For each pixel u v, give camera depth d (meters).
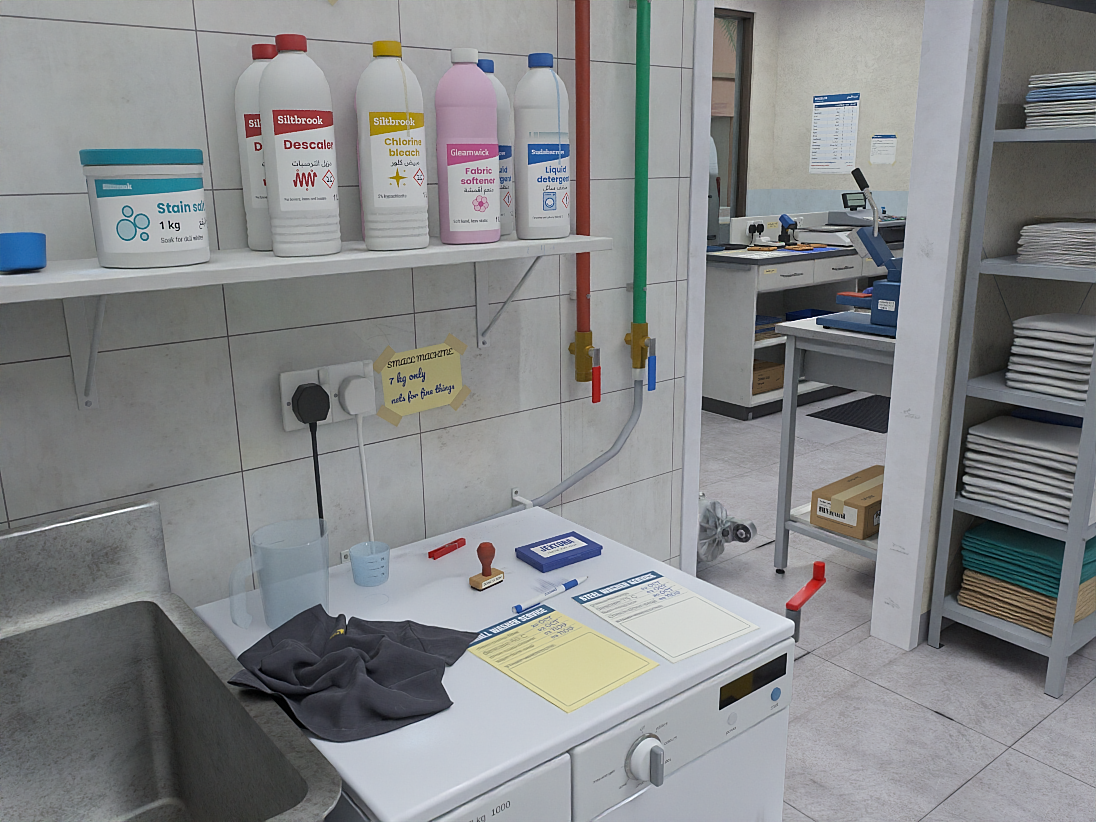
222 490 1.326
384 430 1.476
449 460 1.567
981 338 2.667
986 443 2.577
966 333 2.528
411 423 1.505
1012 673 2.632
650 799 1.078
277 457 1.370
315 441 1.346
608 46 1.607
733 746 1.164
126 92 1.147
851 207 5.893
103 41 1.121
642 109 1.633
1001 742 2.322
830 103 7.125
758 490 4.115
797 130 7.404
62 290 0.931
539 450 1.690
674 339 1.858
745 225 5.704
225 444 1.316
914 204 2.498
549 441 1.701
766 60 7.355
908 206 2.512
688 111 1.758
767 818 1.250
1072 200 2.862
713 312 5.241
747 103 7.344
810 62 7.206
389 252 1.190
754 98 7.354
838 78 7.040
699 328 1.889
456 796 0.881
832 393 5.709
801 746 2.315
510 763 0.921
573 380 1.709
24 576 1.137
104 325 1.184
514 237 1.408
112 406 1.210
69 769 1.196
